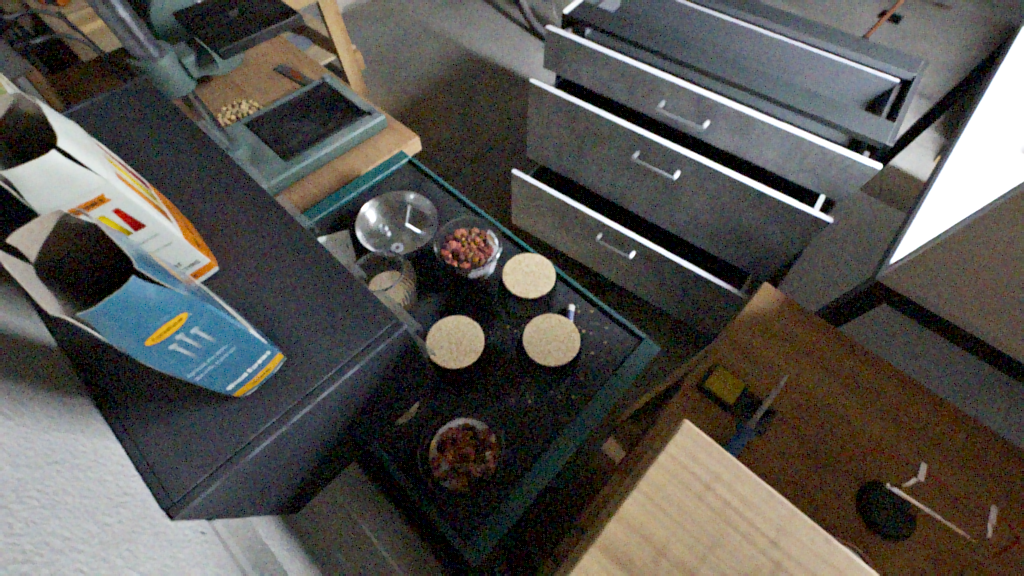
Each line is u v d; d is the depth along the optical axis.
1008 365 0.664
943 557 0.495
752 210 1.106
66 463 0.167
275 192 0.851
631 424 1.252
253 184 0.280
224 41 0.664
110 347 0.224
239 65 1.054
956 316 0.657
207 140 0.298
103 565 0.144
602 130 1.203
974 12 2.749
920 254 0.624
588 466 1.194
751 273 1.275
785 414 0.570
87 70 1.032
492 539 0.507
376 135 0.948
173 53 0.660
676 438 0.159
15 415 0.165
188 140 0.297
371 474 0.609
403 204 0.735
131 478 0.190
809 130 1.109
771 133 0.997
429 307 0.660
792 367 0.602
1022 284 0.564
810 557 0.142
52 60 1.084
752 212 1.111
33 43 0.706
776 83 1.041
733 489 0.152
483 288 0.678
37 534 0.134
